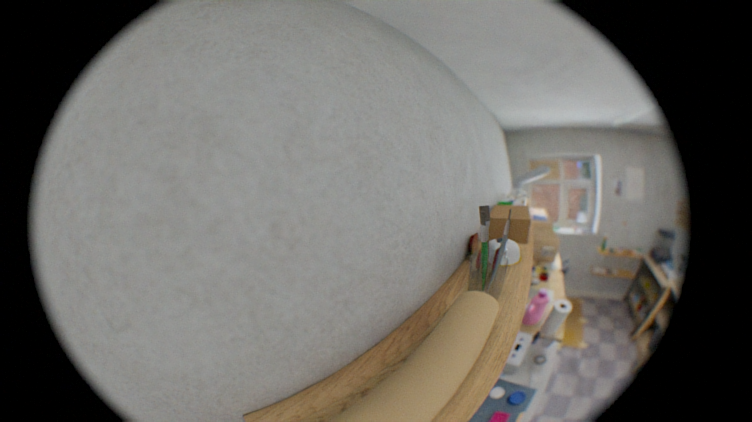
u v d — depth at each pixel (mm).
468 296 240
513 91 555
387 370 195
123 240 65
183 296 98
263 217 143
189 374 80
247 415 100
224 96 101
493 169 783
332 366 201
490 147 767
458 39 260
